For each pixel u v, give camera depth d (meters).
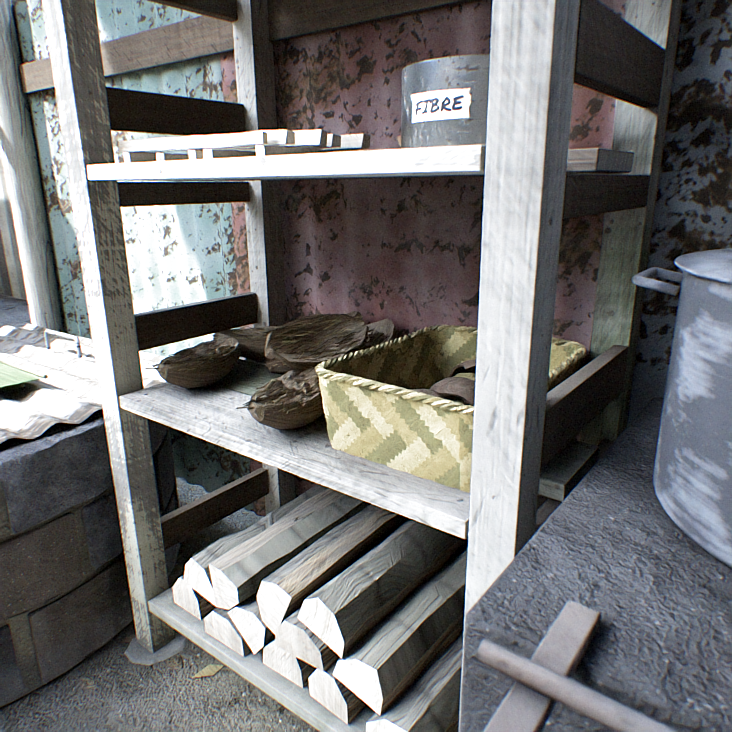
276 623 0.896
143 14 1.319
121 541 1.160
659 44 0.692
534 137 0.465
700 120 0.745
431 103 0.614
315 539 1.056
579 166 0.578
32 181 1.726
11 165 1.693
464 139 0.608
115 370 0.961
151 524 1.070
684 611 0.379
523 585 0.405
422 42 0.934
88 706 1.018
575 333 0.905
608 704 0.285
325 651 0.838
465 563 0.990
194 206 1.381
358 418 0.719
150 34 1.287
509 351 0.523
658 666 0.336
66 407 1.132
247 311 1.206
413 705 0.796
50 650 1.054
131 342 0.976
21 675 1.031
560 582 0.408
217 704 1.019
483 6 0.864
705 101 0.738
